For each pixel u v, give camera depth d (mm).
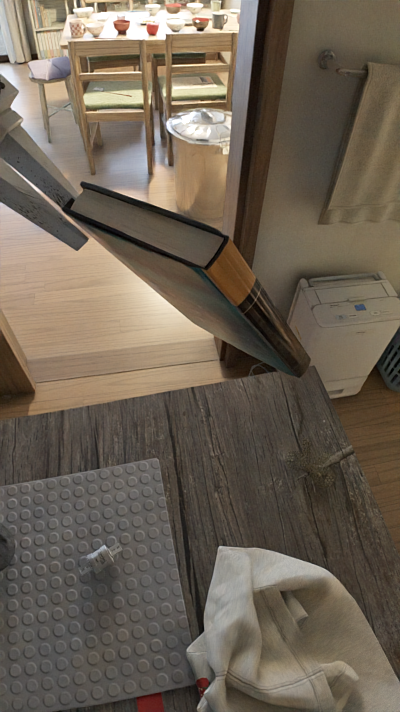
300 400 770
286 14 735
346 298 1281
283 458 699
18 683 481
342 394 1599
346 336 1277
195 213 2301
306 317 1307
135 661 508
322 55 845
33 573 570
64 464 678
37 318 1832
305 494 662
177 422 733
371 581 581
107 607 548
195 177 2115
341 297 1283
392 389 1654
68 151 2766
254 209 1096
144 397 762
